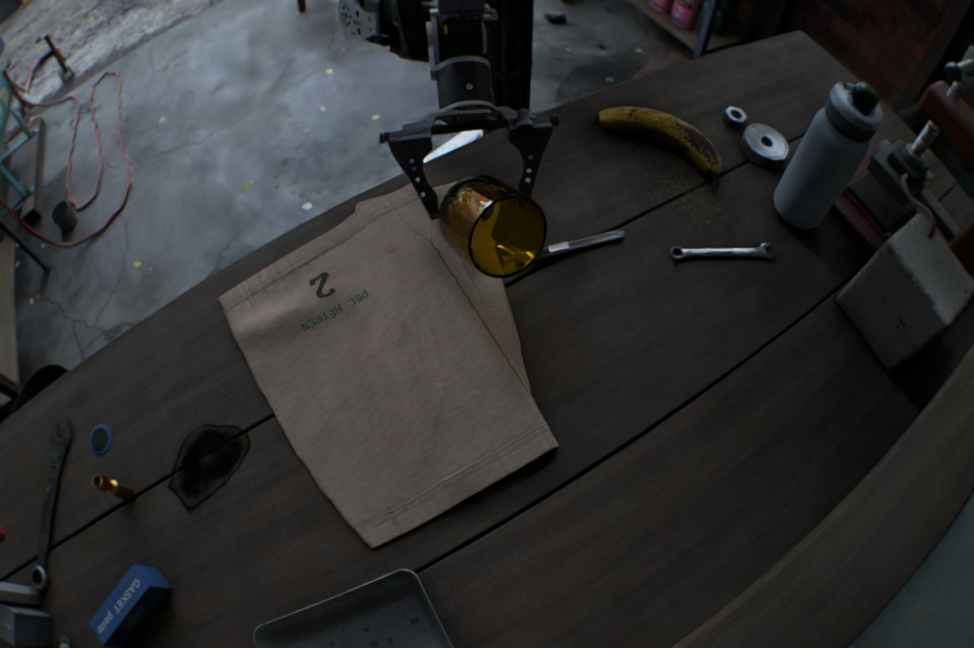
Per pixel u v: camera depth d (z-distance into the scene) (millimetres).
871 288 527
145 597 435
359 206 639
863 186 629
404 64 1992
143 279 1624
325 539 500
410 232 620
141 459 529
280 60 2051
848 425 534
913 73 1315
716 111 721
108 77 2149
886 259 487
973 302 597
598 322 587
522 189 530
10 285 1338
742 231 634
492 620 470
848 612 259
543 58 1994
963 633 165
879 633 236
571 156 679
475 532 504
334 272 611
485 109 514
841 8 1474
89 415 548
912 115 1174
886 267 492
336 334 581
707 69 761
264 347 575
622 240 628
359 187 1737
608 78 1941
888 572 267
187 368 572
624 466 526
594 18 2121
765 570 479
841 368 561
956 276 462
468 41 514
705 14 1681
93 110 2023
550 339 580
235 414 550
